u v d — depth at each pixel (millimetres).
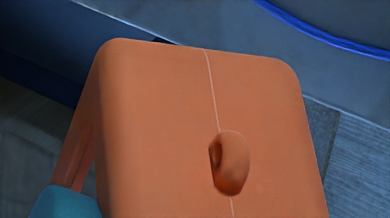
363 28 258
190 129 120
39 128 340
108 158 116
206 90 125
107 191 115
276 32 270
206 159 118
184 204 113
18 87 360
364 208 1223
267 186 119
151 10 287
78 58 478
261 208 117
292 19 264
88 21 512
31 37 487
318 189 123
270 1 268
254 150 122
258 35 274
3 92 355
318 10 262
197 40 284
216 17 278
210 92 125
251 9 271
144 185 113
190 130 120
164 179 114
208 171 117
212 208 115
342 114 1186
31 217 123
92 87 127
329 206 1246
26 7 513
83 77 463
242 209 116
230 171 114
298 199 120
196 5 279
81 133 131
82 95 132
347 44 259
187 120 121
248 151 116
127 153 115
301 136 126
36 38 487
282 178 121
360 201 1221
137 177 113
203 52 129
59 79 385
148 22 289
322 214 120
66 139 139
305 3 263
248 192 118
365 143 1186
